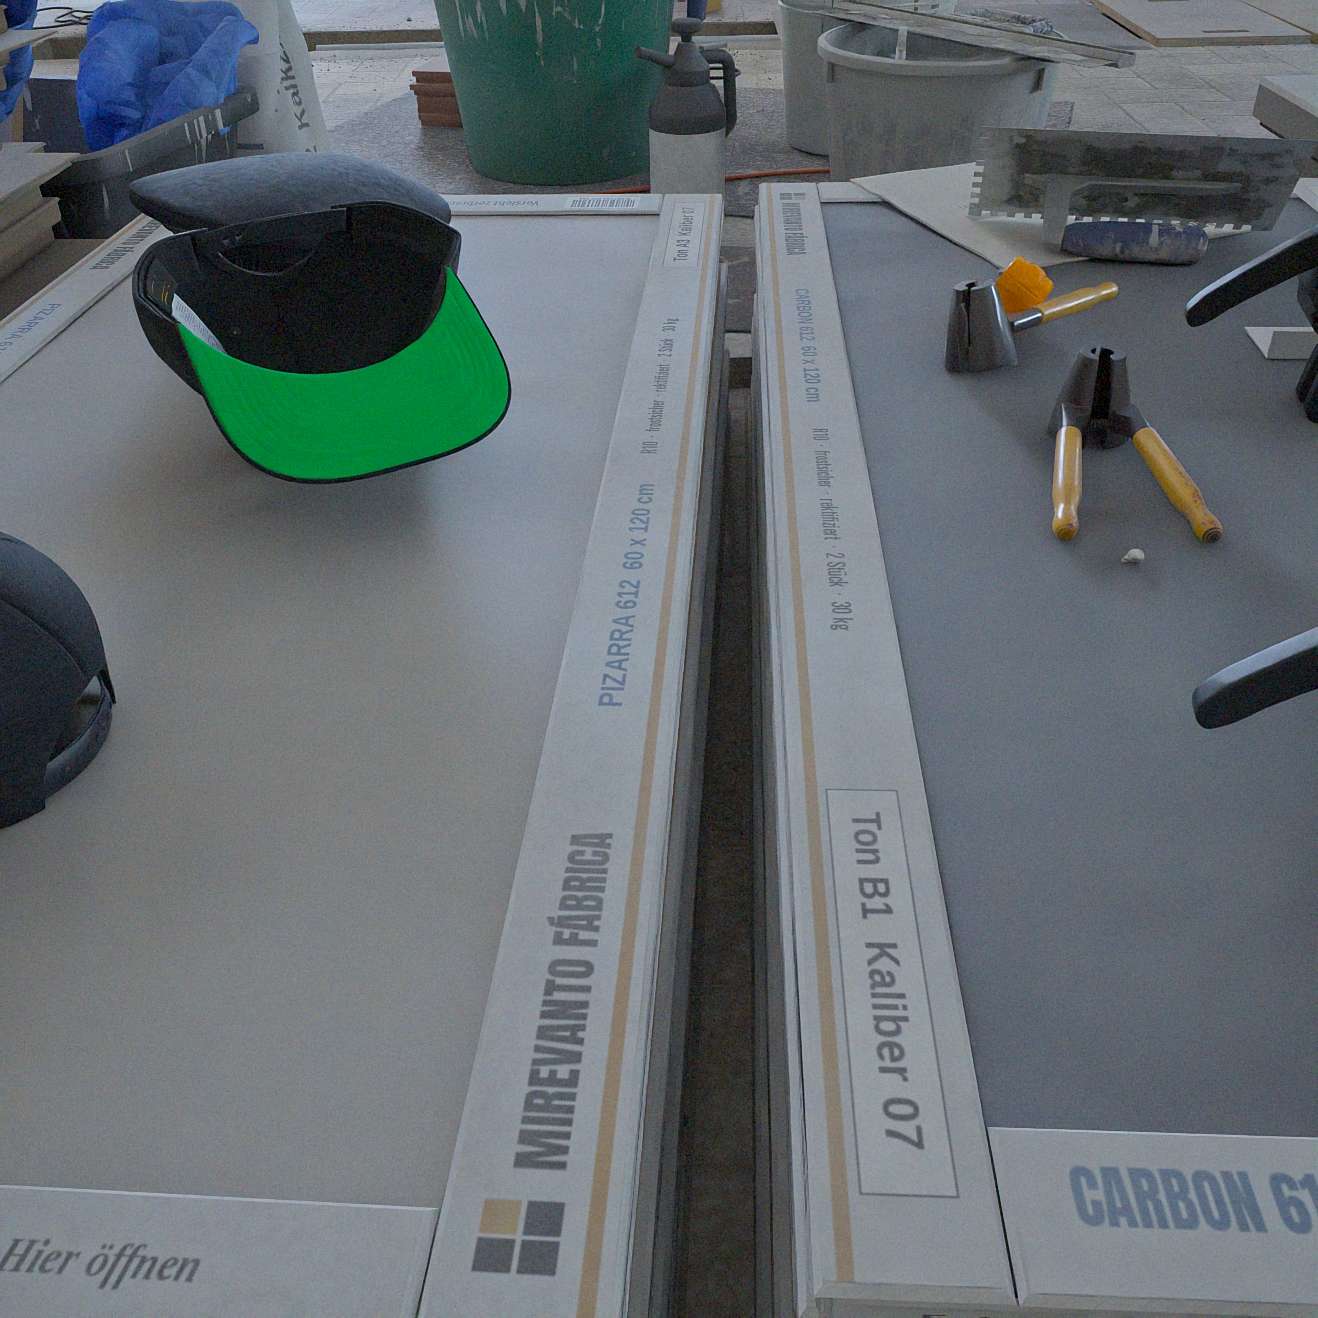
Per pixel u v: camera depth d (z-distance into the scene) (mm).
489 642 688
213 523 801
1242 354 978
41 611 575
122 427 919
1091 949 505
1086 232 1138
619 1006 482
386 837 566
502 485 833
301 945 516
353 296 939
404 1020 485
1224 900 524
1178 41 3110
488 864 551
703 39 3386
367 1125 448
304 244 998
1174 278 1116
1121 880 534
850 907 520
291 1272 400
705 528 923
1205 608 698
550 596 723
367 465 748
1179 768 591
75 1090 463
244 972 505
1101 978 493
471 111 2236
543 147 2206
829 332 1022
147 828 575
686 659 790
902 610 703
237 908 534
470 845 561
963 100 1868
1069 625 688
